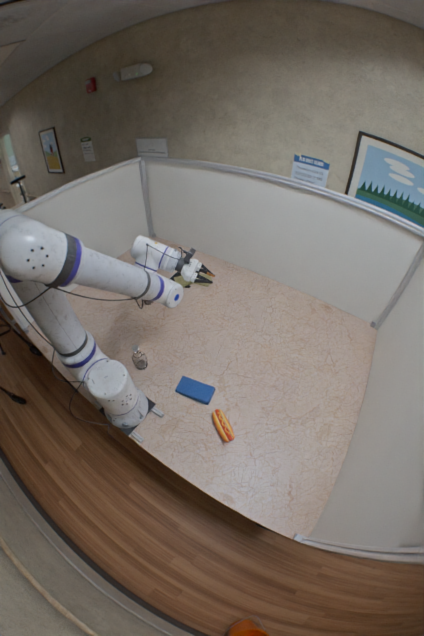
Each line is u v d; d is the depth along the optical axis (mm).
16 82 1446
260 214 1393
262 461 906
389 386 820
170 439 978
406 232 933
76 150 2183
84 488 1473
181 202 1668
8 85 1409
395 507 371
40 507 1301
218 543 1250
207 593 987
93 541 1205
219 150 1452
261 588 993
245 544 1236
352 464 770
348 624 595
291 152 1211
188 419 1039
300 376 1167
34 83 1696
